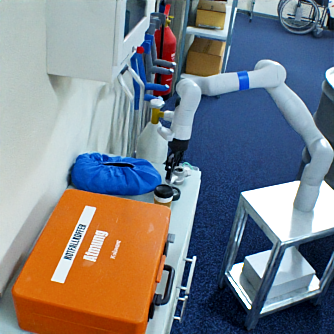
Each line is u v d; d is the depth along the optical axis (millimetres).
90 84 1679
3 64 988
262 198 1988
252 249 2623
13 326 1143
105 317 1026
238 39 5748
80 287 1086
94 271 1133
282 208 1942
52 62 1226
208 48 4222
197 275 2424
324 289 2215
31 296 1045
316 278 2279
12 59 1025
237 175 3223
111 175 1604
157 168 1798
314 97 4492
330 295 2366
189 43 4838
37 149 1301
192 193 1688
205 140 3572
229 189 3079
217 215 2847
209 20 3997
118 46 1165
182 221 1557
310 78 4913
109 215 1312
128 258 1181
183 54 4481
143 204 1366
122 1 1103
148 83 2252
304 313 2255
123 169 1632
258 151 3516
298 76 4916
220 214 2857
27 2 1027
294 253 2261
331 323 2207
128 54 1348
